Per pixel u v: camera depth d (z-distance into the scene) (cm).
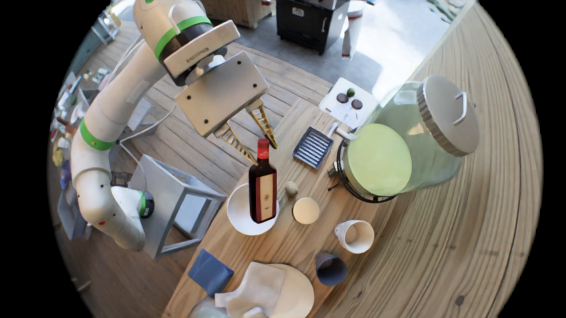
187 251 136.9
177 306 50.6
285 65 183.3
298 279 54.7
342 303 44.6
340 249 59.5
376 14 226.6
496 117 21.8
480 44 29.9
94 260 120.1
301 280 54.5
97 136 26.0
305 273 57.2
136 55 23.9
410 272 29.5
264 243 59.0
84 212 21.4
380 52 198.7
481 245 16.7
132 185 77.4
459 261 19.4
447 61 54.4
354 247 48.4
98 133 25.8
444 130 18.3
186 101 21.3
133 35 206.0
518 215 11.8
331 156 66.8
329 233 60.7
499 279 10.5
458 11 315.5
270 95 174.2
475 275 14.8
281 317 51.4
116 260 125.5
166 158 154.7
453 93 20.1
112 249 127.8
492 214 17.1
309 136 66.5
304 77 180.2
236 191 51.1
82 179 23.0
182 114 165.8
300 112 70.3
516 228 11.4
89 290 106.6
